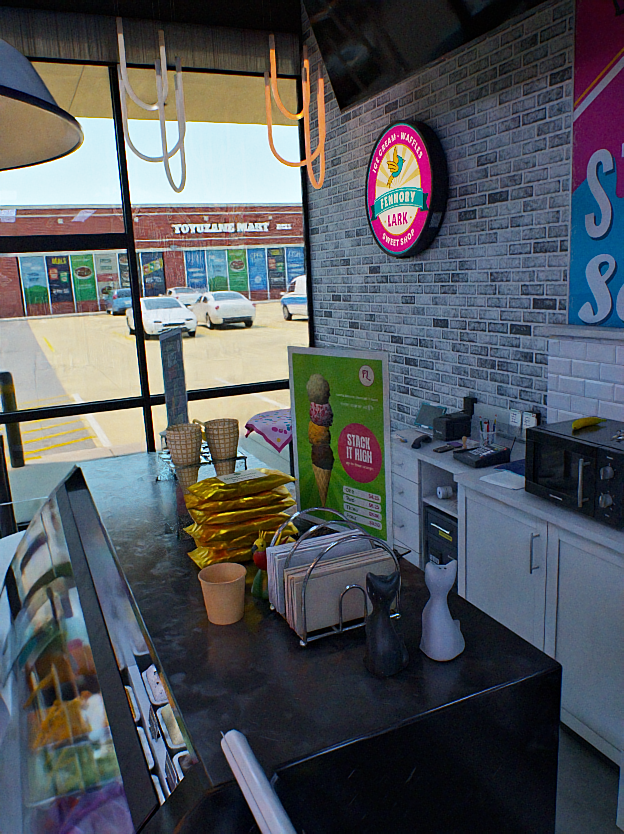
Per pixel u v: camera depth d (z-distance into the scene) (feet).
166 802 1.966
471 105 11.281
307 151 13.786
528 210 10.398
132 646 5.778
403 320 14.164
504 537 8.814
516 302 10.926
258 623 2.789
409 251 12.927
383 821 2.172
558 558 7.912
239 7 16.001
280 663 2.492
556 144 9.700
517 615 8.774
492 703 2.282
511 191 10.685
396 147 12.901
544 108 9.814
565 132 9.517
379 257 14.725
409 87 12.844
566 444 7.759
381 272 14.732
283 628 2.739
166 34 15.199
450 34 8.893
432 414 12.141
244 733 2.116
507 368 11.343
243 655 2.557
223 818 1.916
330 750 2.035
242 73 16.024
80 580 3.647
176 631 2.756
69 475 5.342
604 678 7.492
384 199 13.553
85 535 5.447
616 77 8.606
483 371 11.943
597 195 9.144
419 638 2.613
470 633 2.630
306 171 17.553
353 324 16.266
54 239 15.241
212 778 1.929
